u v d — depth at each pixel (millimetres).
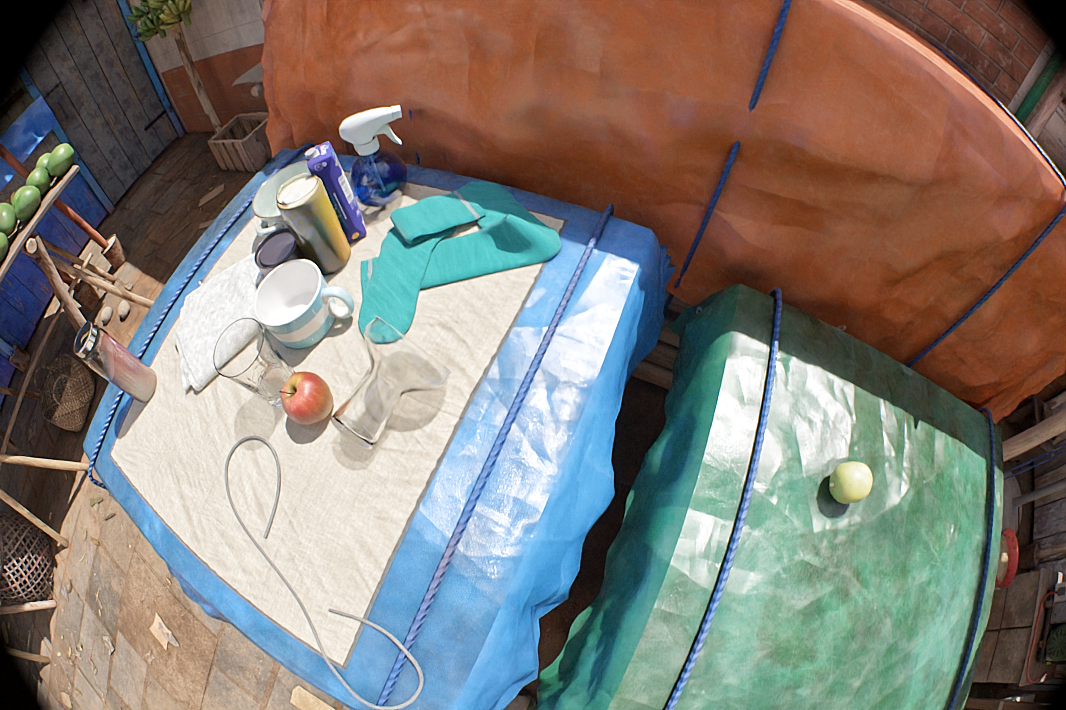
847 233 557
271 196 579
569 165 683
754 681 383
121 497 393
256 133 1721
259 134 1738
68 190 1343
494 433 477
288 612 369
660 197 653
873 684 353
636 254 594
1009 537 881
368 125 489
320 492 435
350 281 559
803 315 613
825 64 349
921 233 465
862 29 281
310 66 578
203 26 1246
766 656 397
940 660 346
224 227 600
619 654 419
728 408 541
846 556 449
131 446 429
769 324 602
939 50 501
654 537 505
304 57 561
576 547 514
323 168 455
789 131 453
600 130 588
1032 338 428
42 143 927
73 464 989
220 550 389
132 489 402
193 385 462
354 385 492
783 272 689
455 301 548
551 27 450
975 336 520
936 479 492
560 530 468
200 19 1192
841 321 705
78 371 1125
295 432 463
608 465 540
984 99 283
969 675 313
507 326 533
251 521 411
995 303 439
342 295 483
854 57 317
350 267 569
